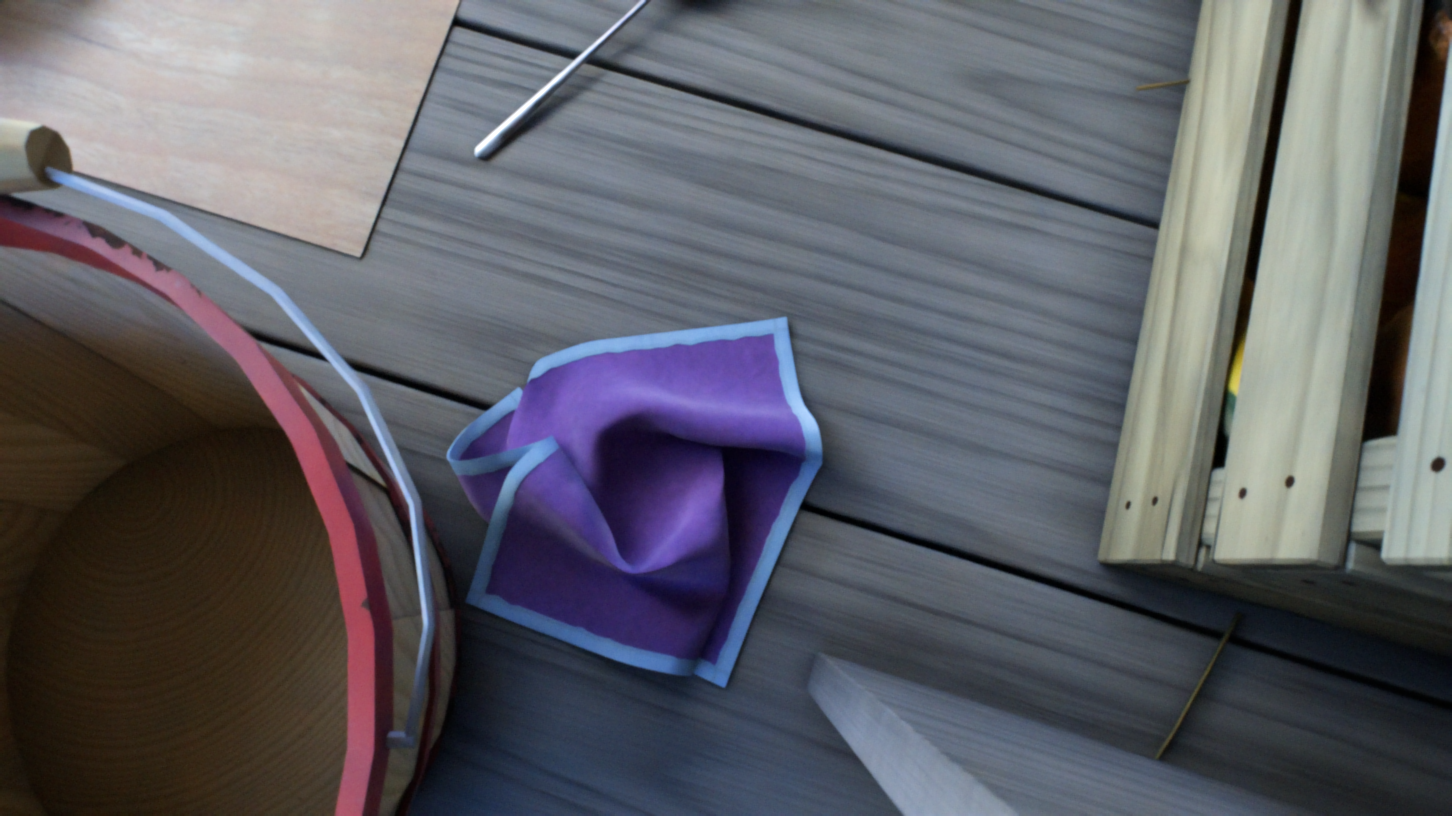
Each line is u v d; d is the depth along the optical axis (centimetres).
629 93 43.5
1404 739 38.5
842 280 42.0
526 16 44.1
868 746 24.5
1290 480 27.3
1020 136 43.2
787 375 41.0
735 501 40.0
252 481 39.5
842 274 42.0
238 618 38.5
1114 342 41.5
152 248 42.0
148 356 32.8
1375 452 25.5
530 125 43.2
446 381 41.0
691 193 42.6
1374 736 38.6
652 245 42.2
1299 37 33.8
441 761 38.2
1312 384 27.5
